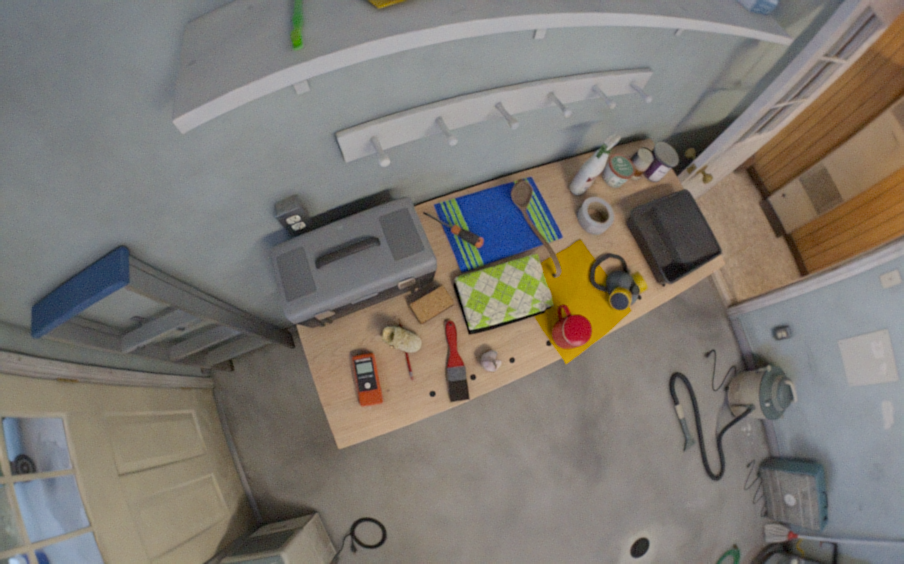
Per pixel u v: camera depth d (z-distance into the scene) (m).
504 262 1.013
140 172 0.486
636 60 0.718
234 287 1.082
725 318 1.877
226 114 0.487
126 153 0.432
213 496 1.268
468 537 1.523
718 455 1.617
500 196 1.071
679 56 0.731
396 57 0.532
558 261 0.953
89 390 0.825
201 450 1.363
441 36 0.297
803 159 1.659
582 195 1.088
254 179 0.672
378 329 0.951
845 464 0.947
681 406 1.718
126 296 0.800
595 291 0.993
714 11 0.359
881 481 0.653
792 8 0.518
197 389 1.546
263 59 0.271
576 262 1.017
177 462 1.149
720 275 1.965
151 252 0.701
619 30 0.599
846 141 1.217
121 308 0.838
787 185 1.804
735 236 2.061
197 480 1.225
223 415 1.664
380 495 1.584
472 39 0.545
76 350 0.821
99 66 0.277
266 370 1.750
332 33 0.281
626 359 1.801
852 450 0.910
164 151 0.480
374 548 1.488
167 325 0.924
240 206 0.730
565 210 1.069
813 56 0.449
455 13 0.292
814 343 1.212
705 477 1.580
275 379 1.738
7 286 0.449
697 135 1.362
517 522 1.547
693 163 1.087
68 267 0.557
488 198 1.068
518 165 1.087
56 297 0.566
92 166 0.405
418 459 1.644
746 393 1.513
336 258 0.799
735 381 1.656
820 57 0.461
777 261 2.019
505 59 0.619
